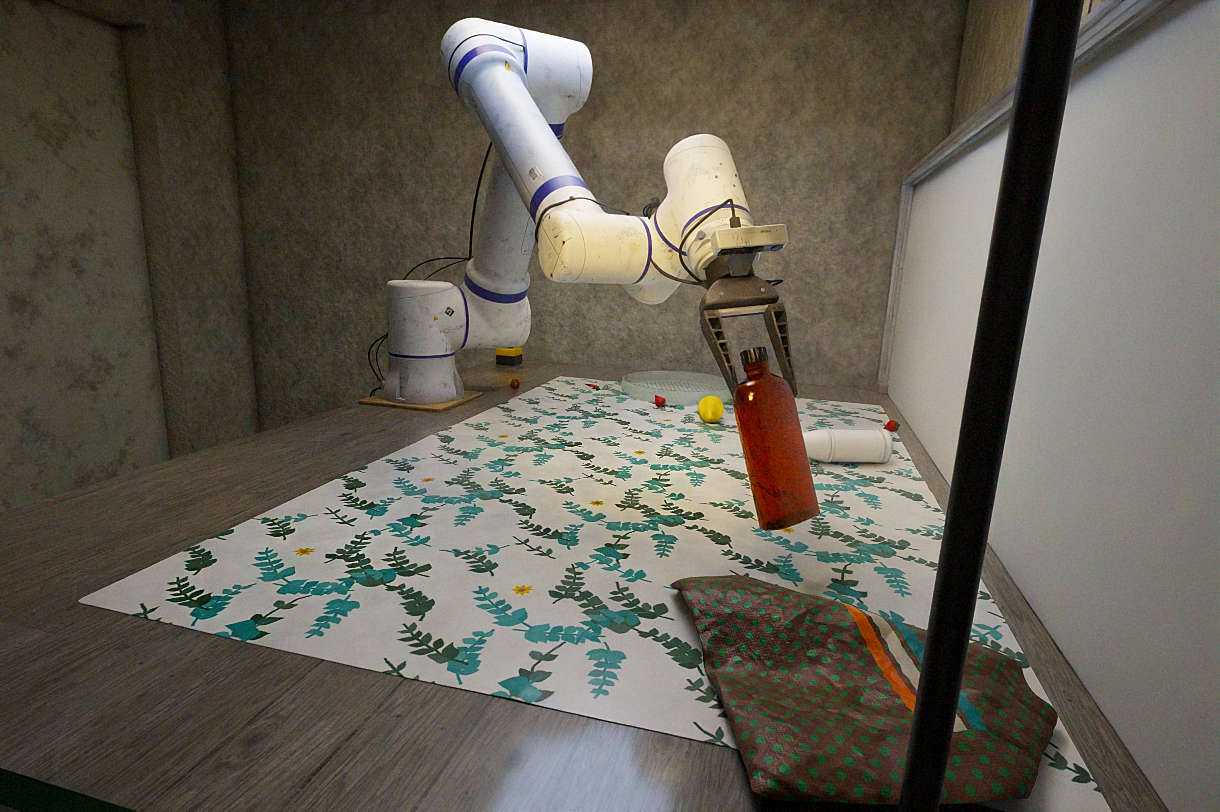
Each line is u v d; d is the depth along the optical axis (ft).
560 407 5.372
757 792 1.457
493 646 2.077
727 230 2.598
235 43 9.434
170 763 1.566
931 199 5.279
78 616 2.153
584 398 5.750
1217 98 1.638
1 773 1.536
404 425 4.639
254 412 10.630
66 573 2.422
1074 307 2.356
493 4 8.360
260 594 2.329
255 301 10.256
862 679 1.883
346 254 9.659
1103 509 2.000
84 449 8.520
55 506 3.013
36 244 7.755
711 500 3.428
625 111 8.201
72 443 8.369
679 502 3.380
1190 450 1.603
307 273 9.902
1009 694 1.778
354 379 10.067
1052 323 2.542
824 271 7.969
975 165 3.978
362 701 1.807
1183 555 1.589
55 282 7.994
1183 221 1.731
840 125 7.600
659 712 1.809
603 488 3.538
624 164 8.337
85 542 2.673
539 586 2.464
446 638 2.112
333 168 9.429
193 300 9.358
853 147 7.611
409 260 9.409
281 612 2.221
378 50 8.889
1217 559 1.467
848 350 8.082
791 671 1.955
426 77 8.789
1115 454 1.961
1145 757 1.660
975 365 0.923
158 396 9.447
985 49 6.073
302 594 2.340
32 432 7.911
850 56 7.431
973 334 3.644
